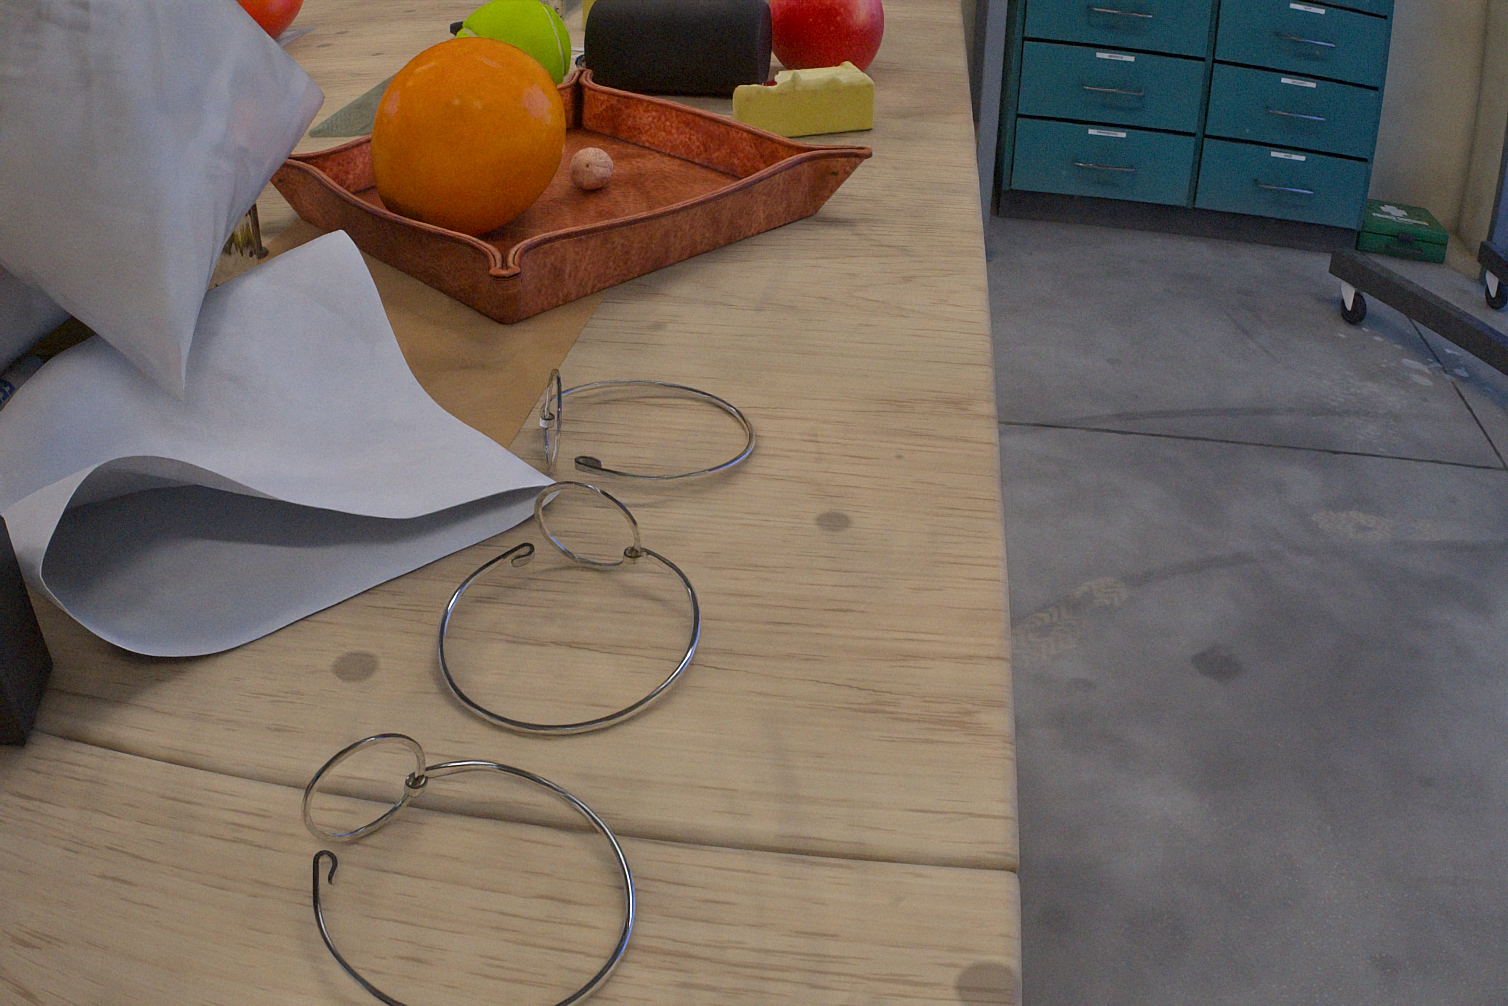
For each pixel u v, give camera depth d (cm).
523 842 25.9
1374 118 276.8
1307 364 247.7
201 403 38.4
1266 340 256.2
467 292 47.0
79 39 30.2
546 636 31.6
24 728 26.7
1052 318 260.2
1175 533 196.0
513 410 41.0
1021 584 184.4
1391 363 250.5
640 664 30.8
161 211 32.9
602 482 37.5
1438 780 149.3
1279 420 227.5
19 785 25.8
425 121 47.0
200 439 38.0
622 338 45.4
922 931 24.3
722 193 50.1
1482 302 283.7
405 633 31.5
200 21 34.9
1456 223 322.9
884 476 38.1
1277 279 284.6
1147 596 182.4
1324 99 276.5
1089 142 291.2
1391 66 301.8
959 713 29.6
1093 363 243.7
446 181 47.8
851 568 34.3
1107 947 130.0
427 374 43.0
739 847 26.3
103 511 35.5
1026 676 167.5
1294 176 288.3
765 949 23.9
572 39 85.2
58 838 24.6
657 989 23.0
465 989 22.7
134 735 27.7
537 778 26.5
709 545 35.0
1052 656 171.0
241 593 32.5
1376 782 149.7
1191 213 301.4
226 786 26.7
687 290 49.0
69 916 22.8
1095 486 206.8
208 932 23.1
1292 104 278.6
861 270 51.0
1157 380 238.8
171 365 34.2
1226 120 283.4
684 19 68.5
